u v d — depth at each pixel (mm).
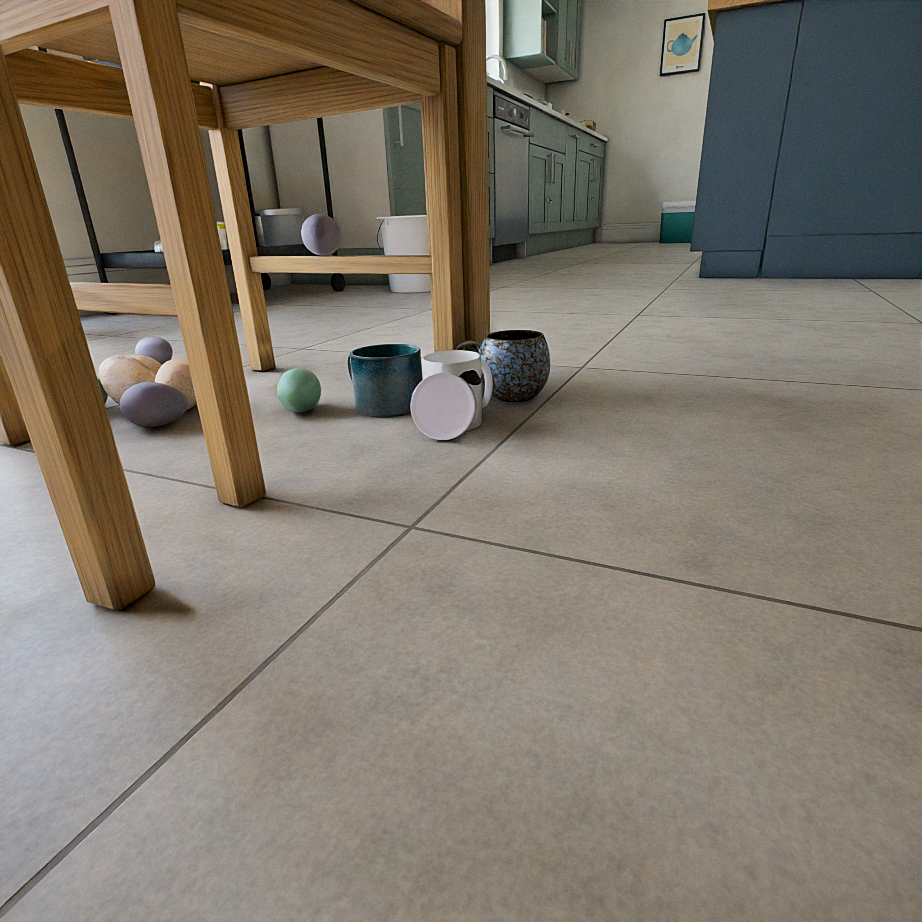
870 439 637
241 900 221
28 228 309
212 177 2223
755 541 448
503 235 3403
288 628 369
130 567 391
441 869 229
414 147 2407
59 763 281
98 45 661
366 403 767
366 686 321
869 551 430
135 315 1817
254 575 427
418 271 819
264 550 460
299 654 346
